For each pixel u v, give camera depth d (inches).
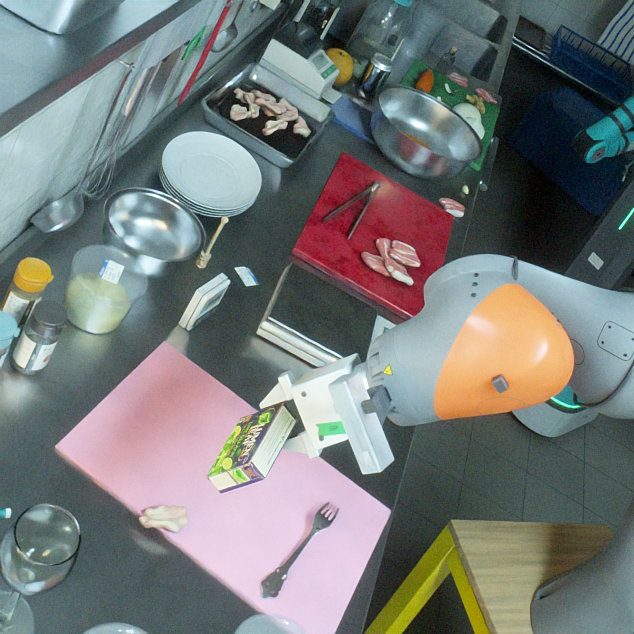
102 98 60.24
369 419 37.16
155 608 46.06
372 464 36.78
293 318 65.69
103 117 62.91
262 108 90.78
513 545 67.99
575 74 228.92
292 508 54.47
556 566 68.25
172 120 81.08
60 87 32.39
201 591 47.89
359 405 37.05
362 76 103.40
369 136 96.56
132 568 47.19
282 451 57.58
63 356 56.00
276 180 82.29
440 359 39.04
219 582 48.75
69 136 57.99
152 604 46.16
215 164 78.16
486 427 123.36
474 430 121.79
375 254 78.80
